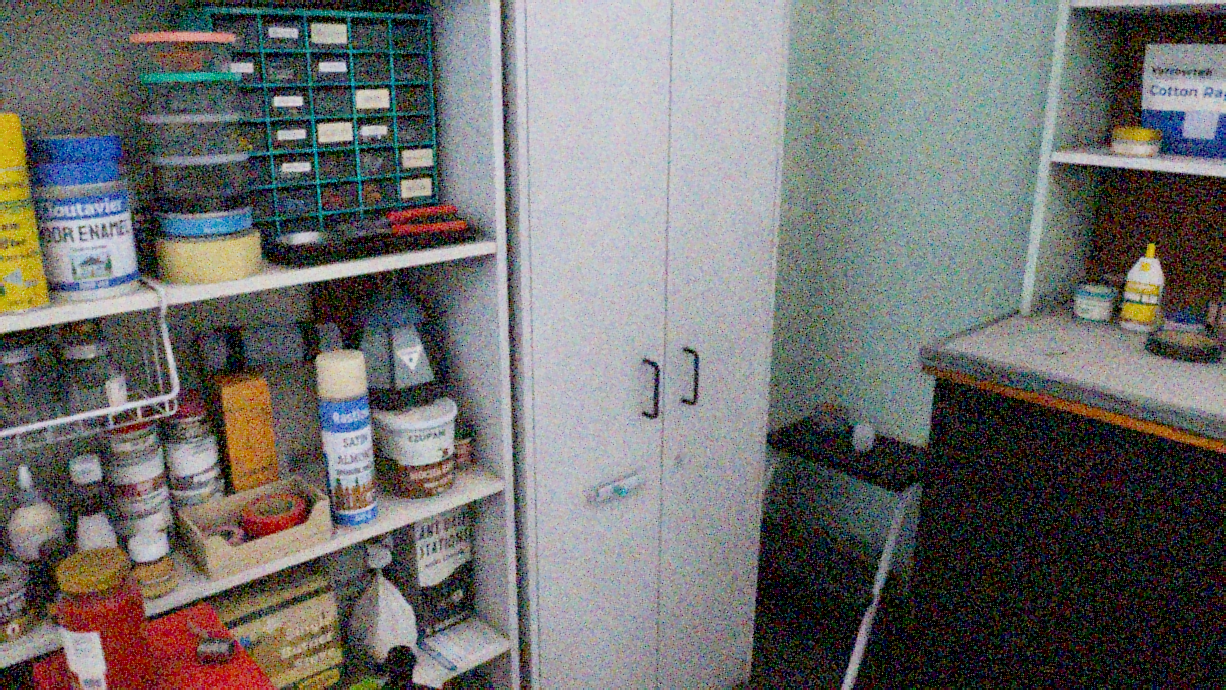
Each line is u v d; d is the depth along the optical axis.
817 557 2.055
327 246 1.132
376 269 1.170
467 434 1.418
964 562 1.505
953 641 1.550
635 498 1.596
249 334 1.223
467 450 1.427
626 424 1.537
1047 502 1.377
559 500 1.468
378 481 1.391
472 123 1.277
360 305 1.345
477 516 1.484
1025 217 1.891
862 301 2.235
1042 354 1.416
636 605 1.666
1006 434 1.406
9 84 1.079
